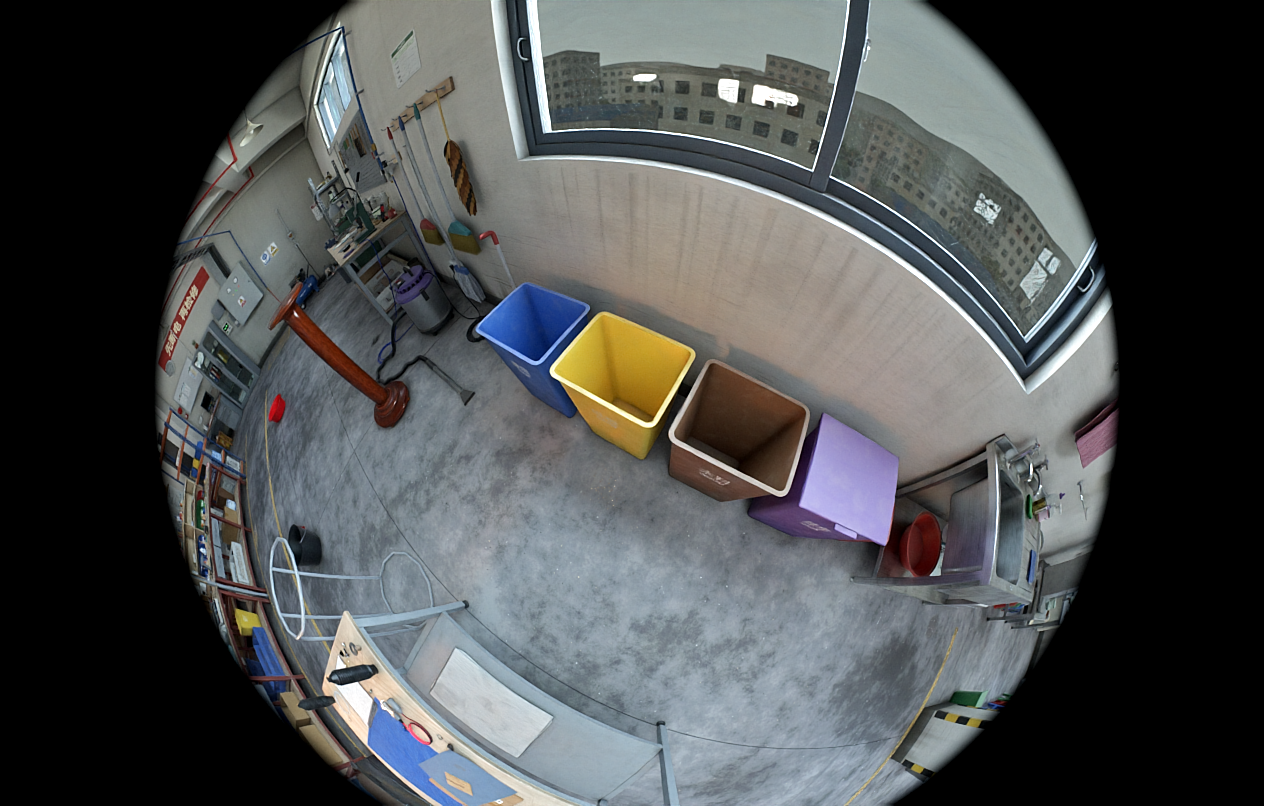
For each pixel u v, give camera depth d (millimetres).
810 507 632
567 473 1281
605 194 732
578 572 1048
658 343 970
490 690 544
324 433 1315
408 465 1259
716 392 1000
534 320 1282
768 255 638
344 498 1089
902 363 584
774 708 610
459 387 1488
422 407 1454
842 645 740
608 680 773
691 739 559
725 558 1070
